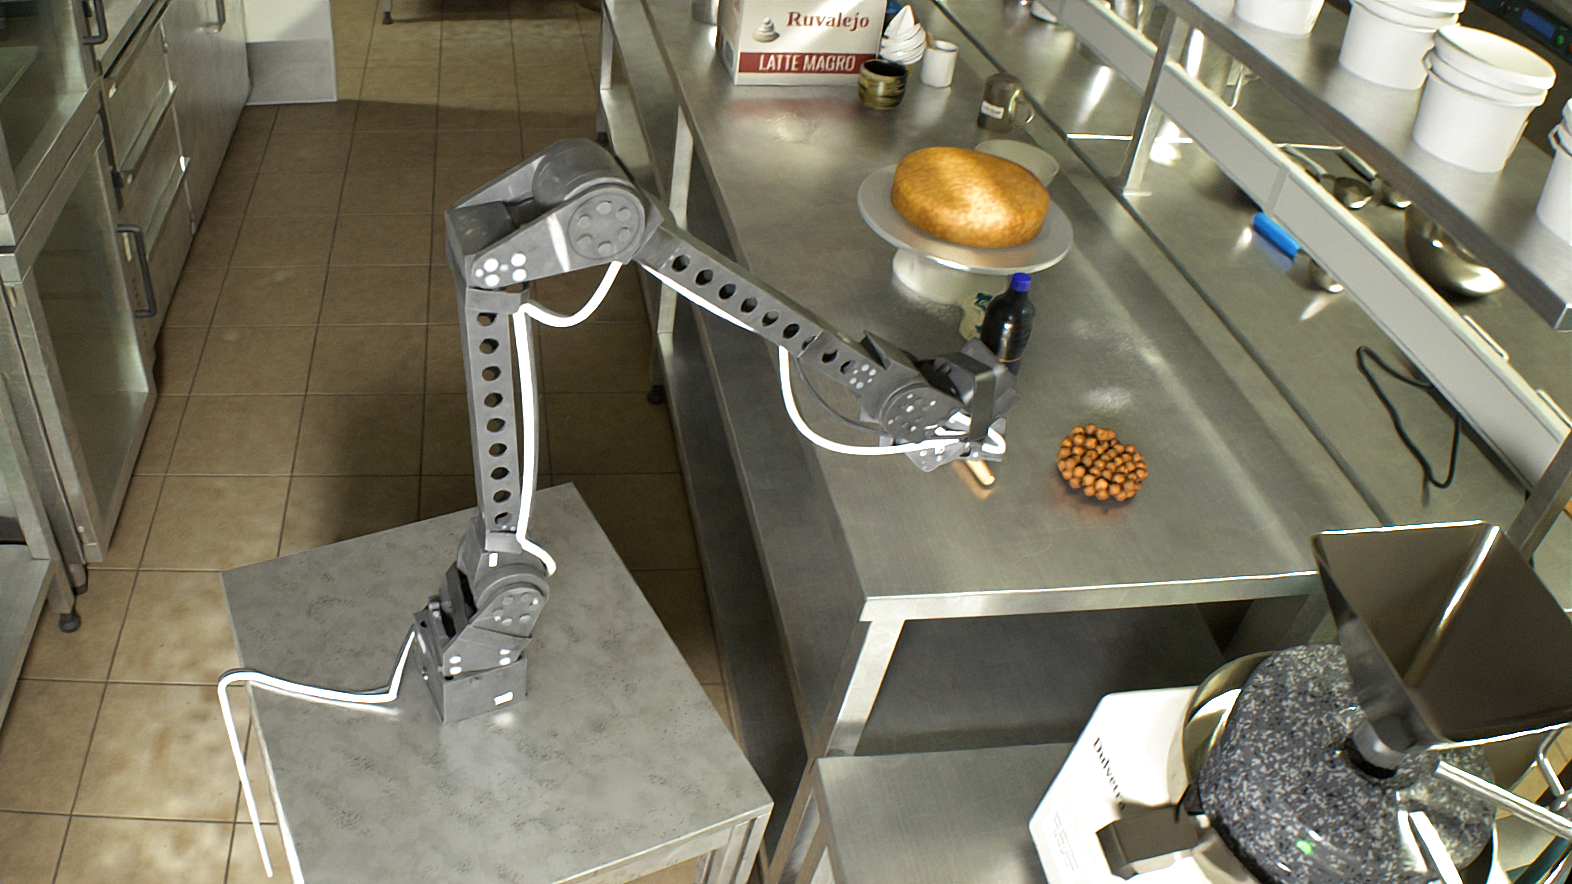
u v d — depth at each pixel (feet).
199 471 8.750
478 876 3.209
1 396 6.309
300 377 9.666
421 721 3.657
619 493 8.454
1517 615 2.544
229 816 6.367
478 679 3.534
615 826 3.328
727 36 7.273
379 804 3.411
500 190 2.828
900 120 6.734
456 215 2.805
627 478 8.581
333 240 11.451
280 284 10.822
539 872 3.214
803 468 5.973
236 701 7.026
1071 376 4.699
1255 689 2.988
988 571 3.837
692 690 3.721
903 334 4.972
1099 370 4.727
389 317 10.341
